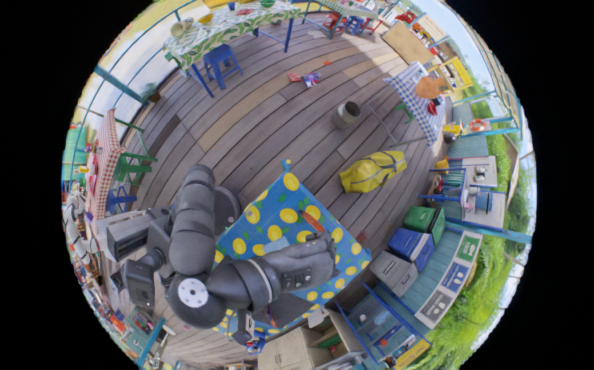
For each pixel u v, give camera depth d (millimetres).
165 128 1002
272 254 153
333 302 1538
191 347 1052
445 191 1639
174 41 310
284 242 589
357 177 1142
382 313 957
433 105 744
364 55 1433
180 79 955
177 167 1085
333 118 1320
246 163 1237
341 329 1082
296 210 594
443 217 1135
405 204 1663
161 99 923
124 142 792
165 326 921
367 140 1471
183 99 1018
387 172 1219
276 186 572
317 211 613
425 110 778
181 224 116
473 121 1160
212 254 126
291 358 884
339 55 1348
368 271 1603
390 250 1663
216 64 758
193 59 494
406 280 994
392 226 1637
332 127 1377
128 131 797
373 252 1589
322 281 167
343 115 1172
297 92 1281
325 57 1312
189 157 1110
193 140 1105
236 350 1287
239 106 1180
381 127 1510
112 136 305
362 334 1077
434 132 809
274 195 573
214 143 1161
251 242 564
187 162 1109
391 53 1578
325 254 172
